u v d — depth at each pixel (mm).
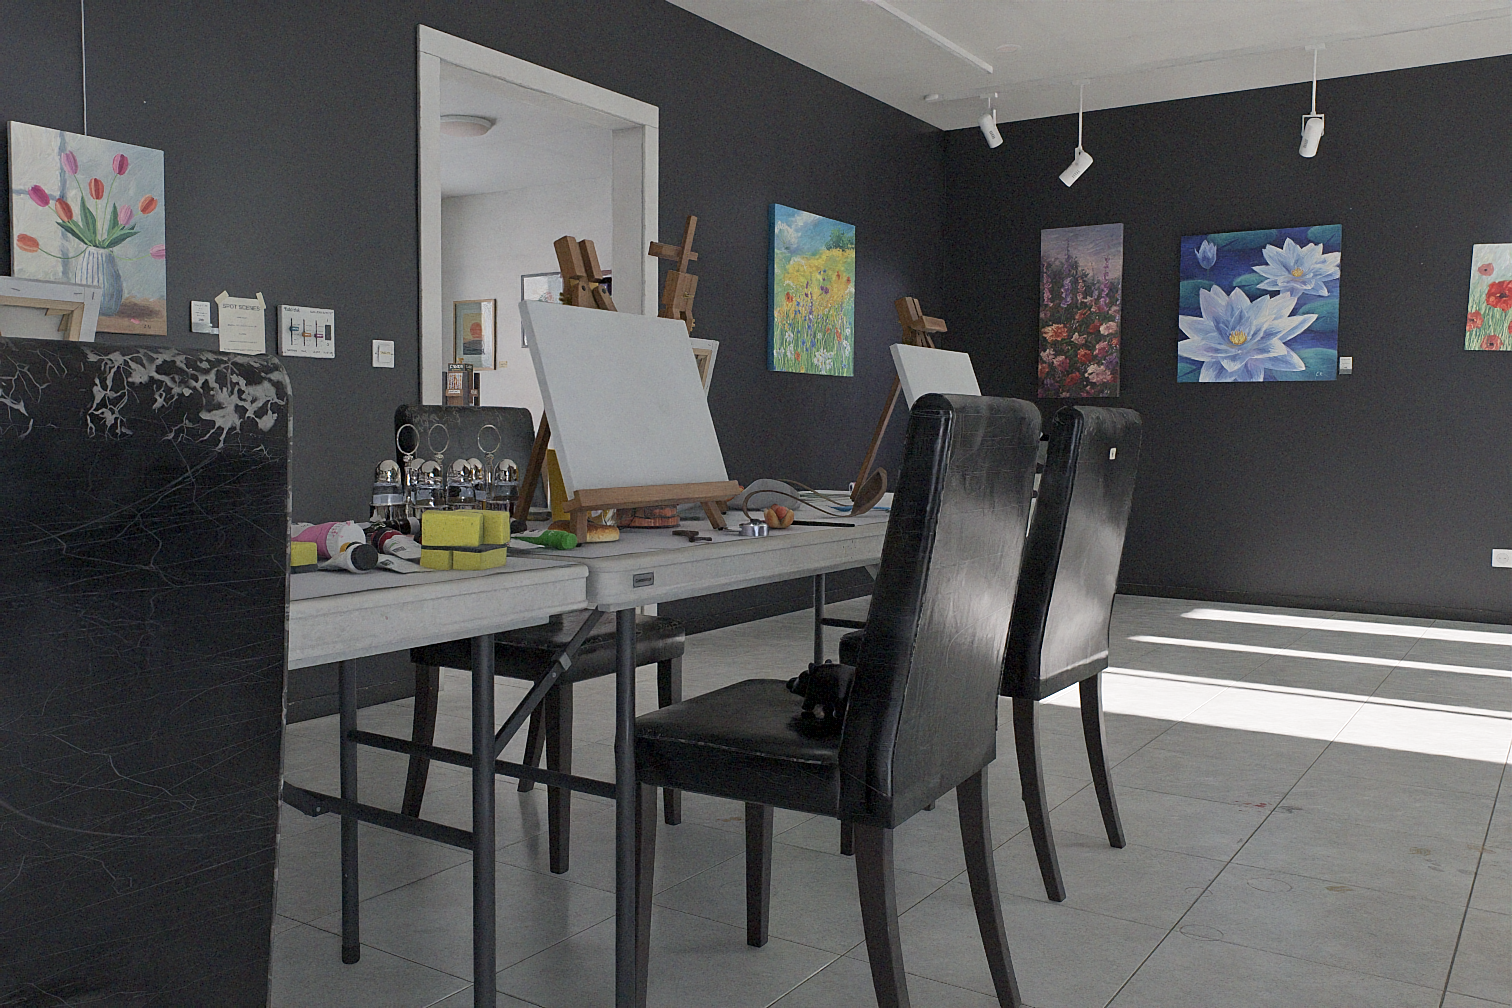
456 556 1549
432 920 2348
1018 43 5844
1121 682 4611
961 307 7552
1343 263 6388
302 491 3893
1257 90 6577
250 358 811
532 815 2986
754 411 5969
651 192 5231
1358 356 6369
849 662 2680
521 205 9487
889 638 1648
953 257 7566
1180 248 6830
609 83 5012
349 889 2145
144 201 3399
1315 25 5555
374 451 4117
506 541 1593
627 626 1780
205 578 789
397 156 4148
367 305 4071
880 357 6997
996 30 5656
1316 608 6521
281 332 3786
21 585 697
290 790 1701
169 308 3508
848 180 6624
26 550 696
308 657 1318
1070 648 2592
